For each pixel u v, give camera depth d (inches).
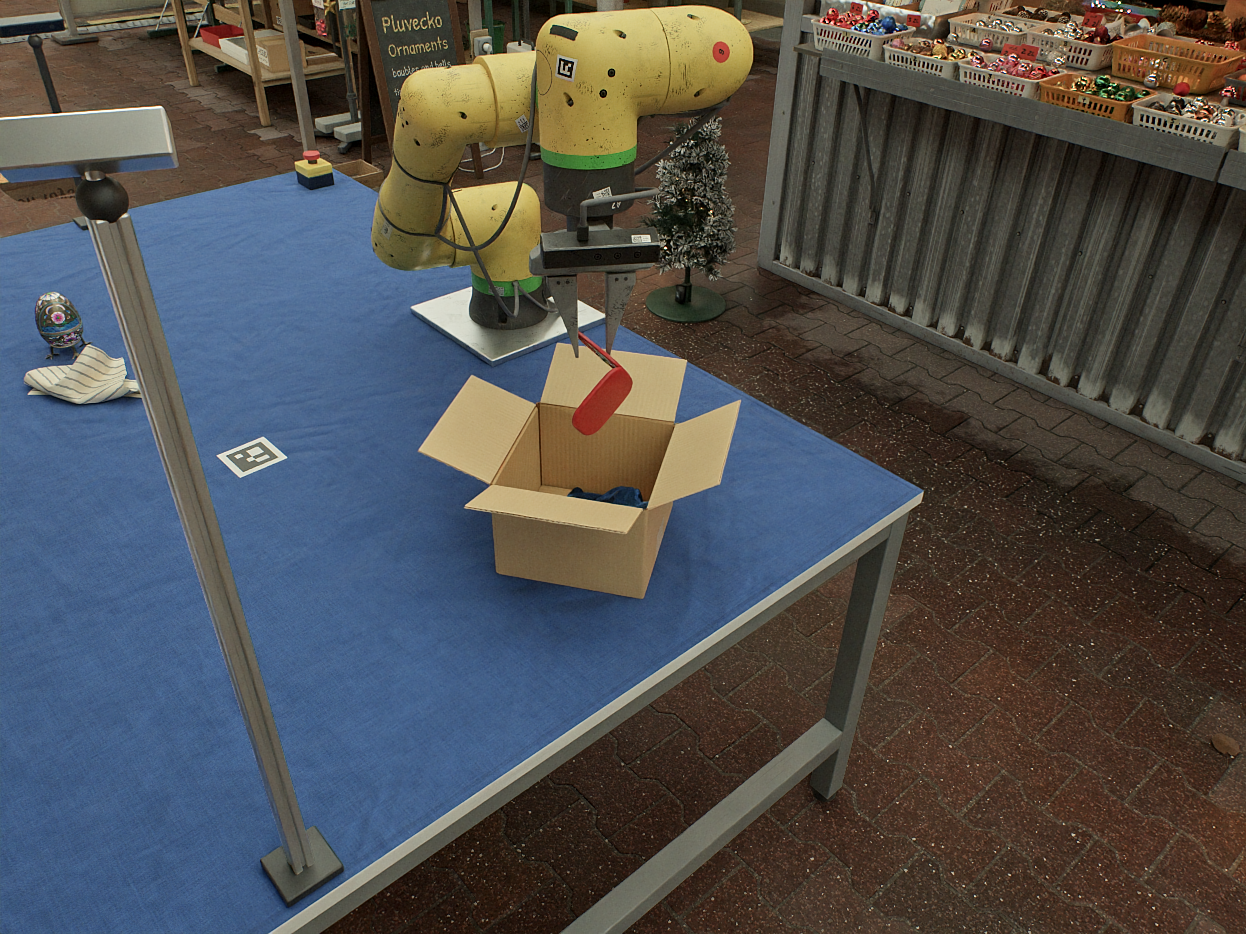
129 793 40.83
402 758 42.53
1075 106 100.26
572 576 51.05
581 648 48.00
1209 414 111.23
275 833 39.46
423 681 46.09
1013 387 127.29
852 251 140.94
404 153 55.87
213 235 87.93
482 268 60.28
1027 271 121.55
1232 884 70.88
